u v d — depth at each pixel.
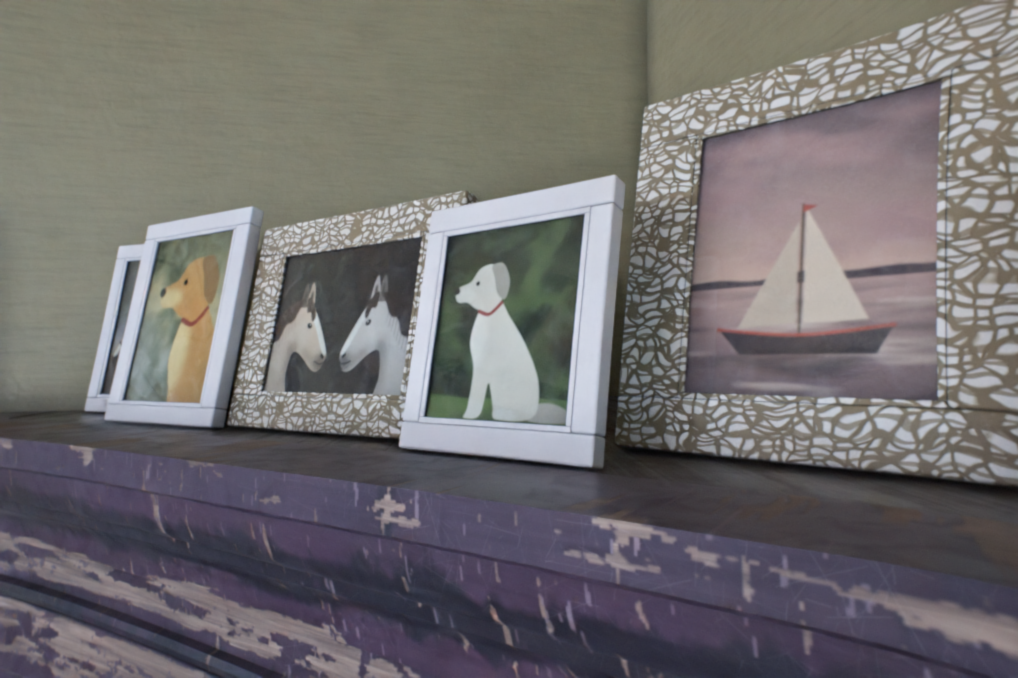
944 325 0.372
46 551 0.718
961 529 0.265
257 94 1.058
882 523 0.271
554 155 1.143
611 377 1.146
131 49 1.028
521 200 0.470
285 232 0.697
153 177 1.025
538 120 1.140
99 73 1.019
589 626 0.293
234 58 1.054
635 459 0.439
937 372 0.369
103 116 1.017
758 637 0.249
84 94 1.014
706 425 0.441
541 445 0.412
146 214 1.021
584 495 0.323
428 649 0.400
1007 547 0.245
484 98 1.125
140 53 1.030
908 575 0.218
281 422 0.627
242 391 0.675
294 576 0.427
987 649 0.208
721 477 0.375
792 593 0.236
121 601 0.630
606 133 1.162
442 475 0.381
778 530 0.260
